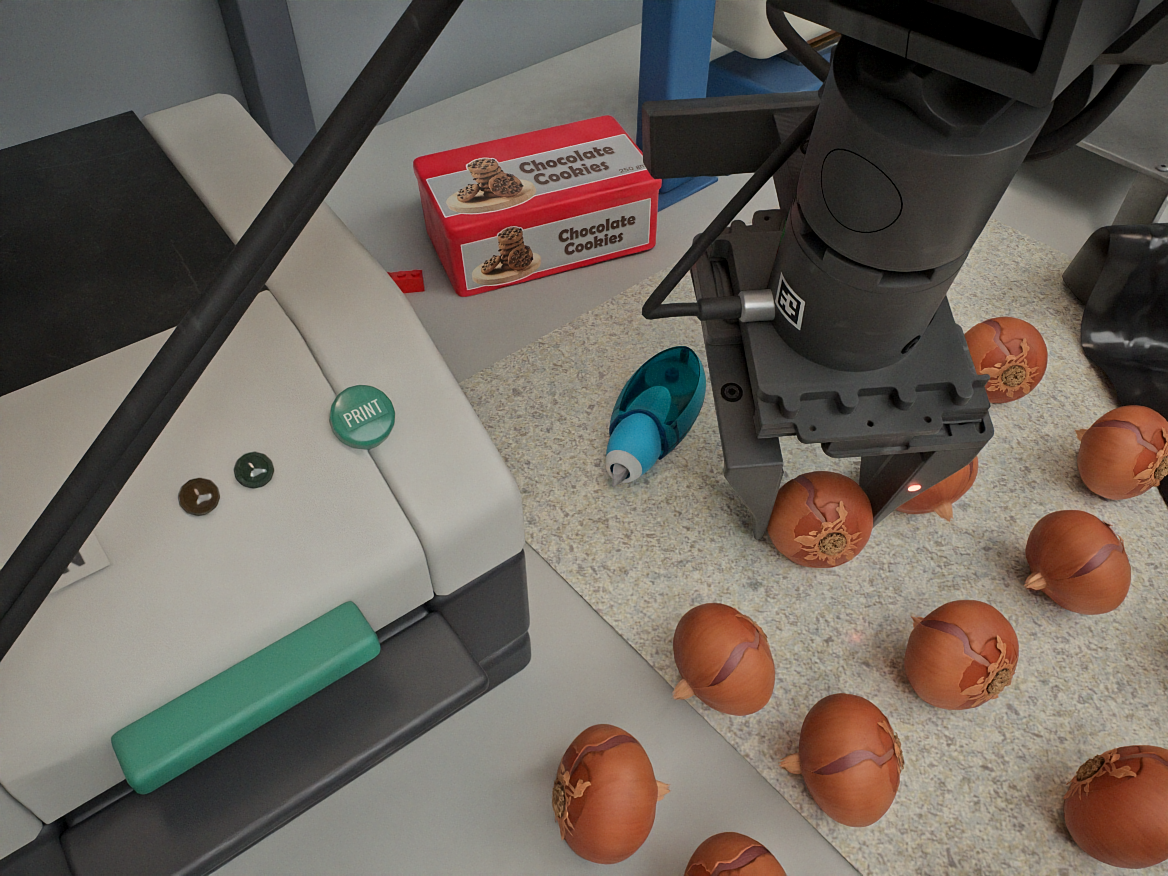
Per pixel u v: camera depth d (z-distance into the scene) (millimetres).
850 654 373
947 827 327
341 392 270
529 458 444
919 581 396
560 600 392
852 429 316
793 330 317
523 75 708
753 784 339
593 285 535
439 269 545
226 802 254
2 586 167
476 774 341
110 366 262
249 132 335
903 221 251
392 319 286
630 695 363
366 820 330
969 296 526
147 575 245
